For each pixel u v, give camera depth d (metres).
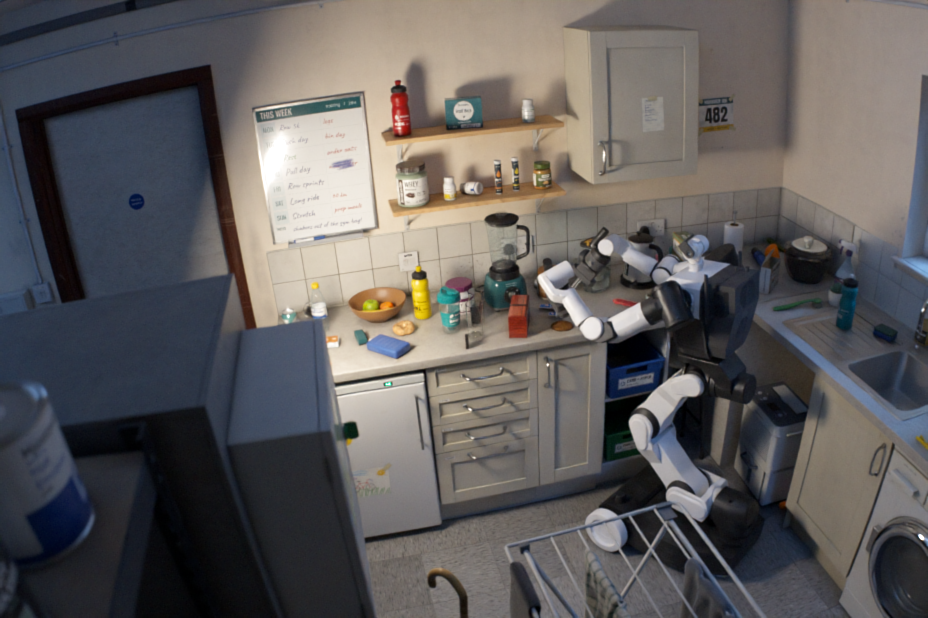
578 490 3.293
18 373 0.952
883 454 2.142
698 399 3.512
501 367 2.826
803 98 3.102
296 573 1.060
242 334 1.235
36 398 0.653
